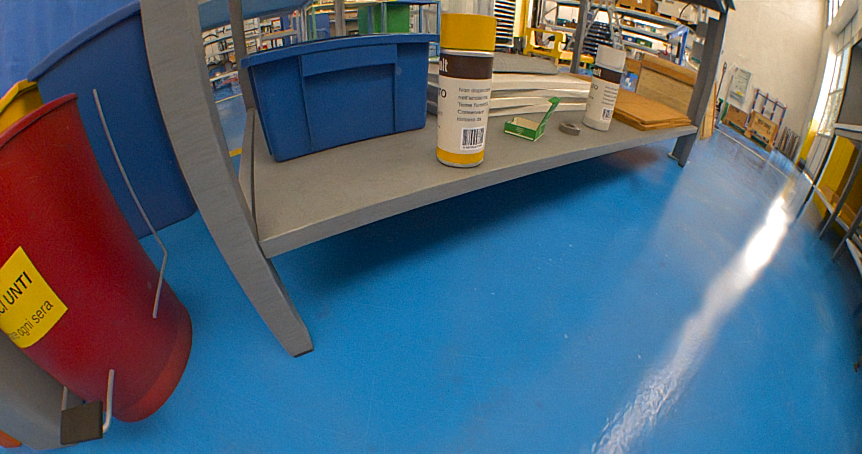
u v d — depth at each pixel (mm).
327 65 331
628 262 565
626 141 545
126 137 422
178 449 243
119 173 453
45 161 102
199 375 344
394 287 512
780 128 3946
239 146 1054
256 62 276
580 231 644
